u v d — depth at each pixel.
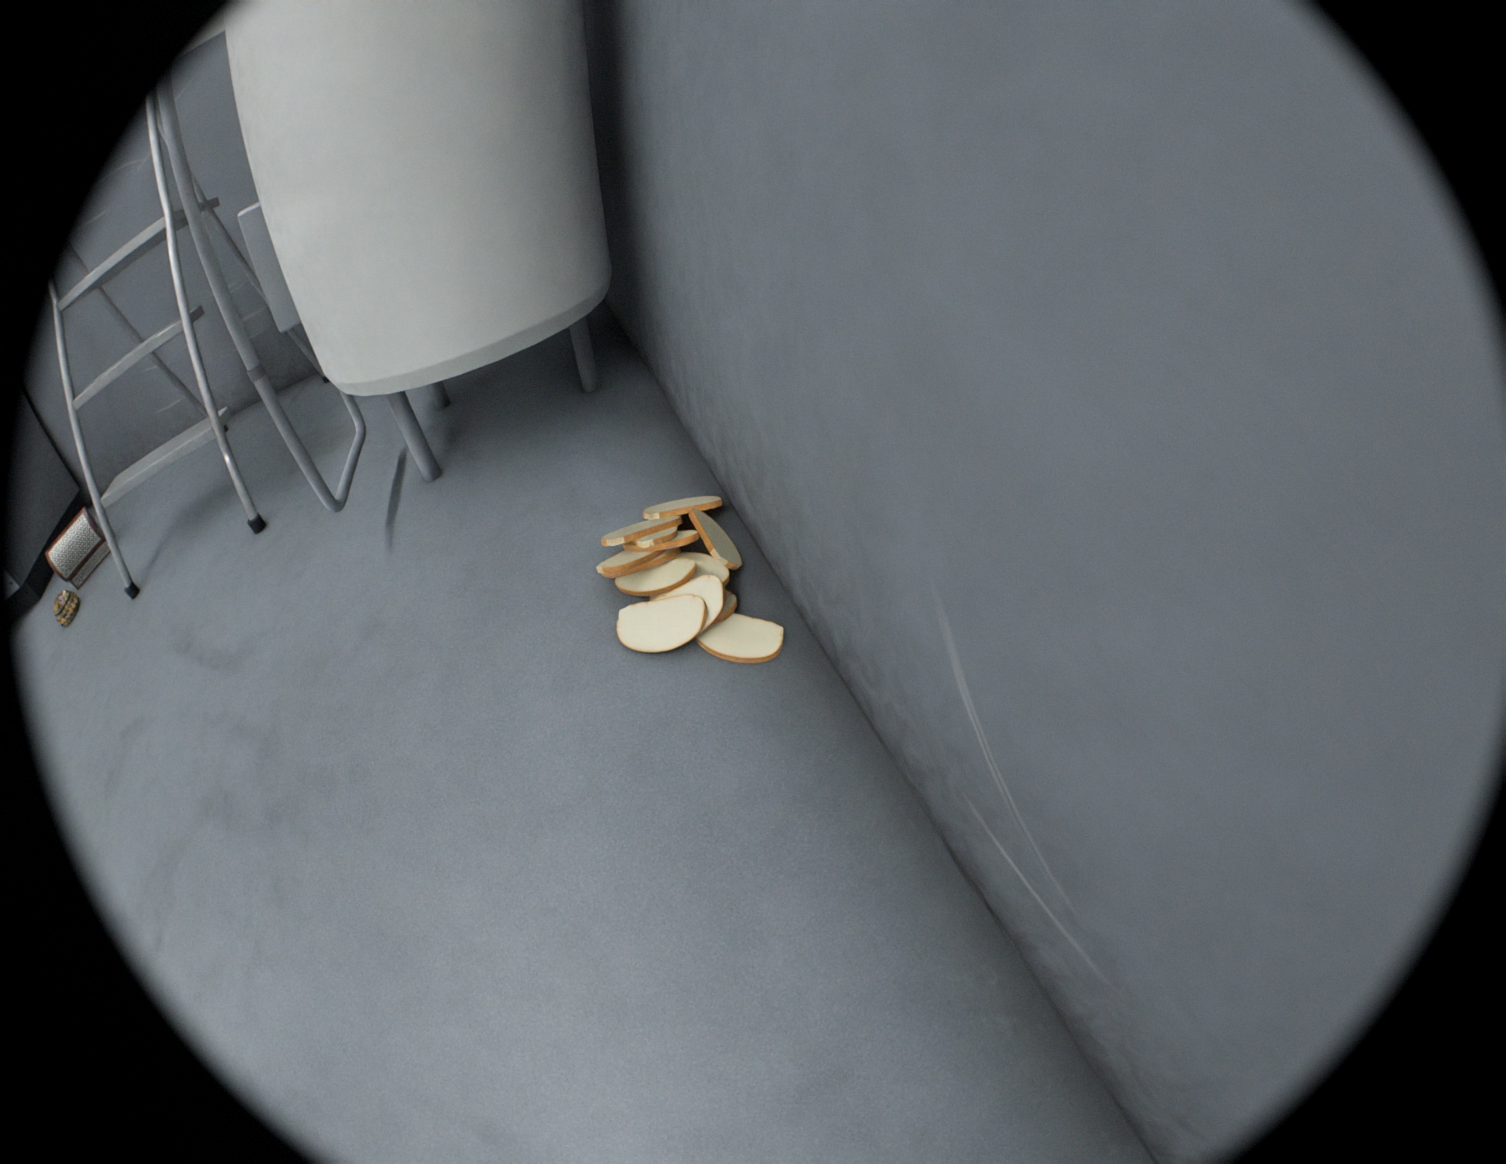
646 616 0.582
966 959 0.348
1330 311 0.082
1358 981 0.069
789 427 0.475
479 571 0.660
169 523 0.749
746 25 0.273
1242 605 0.139
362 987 0.284
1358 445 0.086
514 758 0.481
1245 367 0.116
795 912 0.388
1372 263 0.063
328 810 0.406
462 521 0.731
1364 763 0.091
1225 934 0.148
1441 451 0.059
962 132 0.178
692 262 0.572
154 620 0.550
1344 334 0.080
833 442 0.406
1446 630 0.063
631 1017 0.315
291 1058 0.197
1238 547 0.137
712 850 0.428
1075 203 0.149
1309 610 0.113
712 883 0.406
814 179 0.294
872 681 0.484
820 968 0.352
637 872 0.410
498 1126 0.220
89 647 0.471
